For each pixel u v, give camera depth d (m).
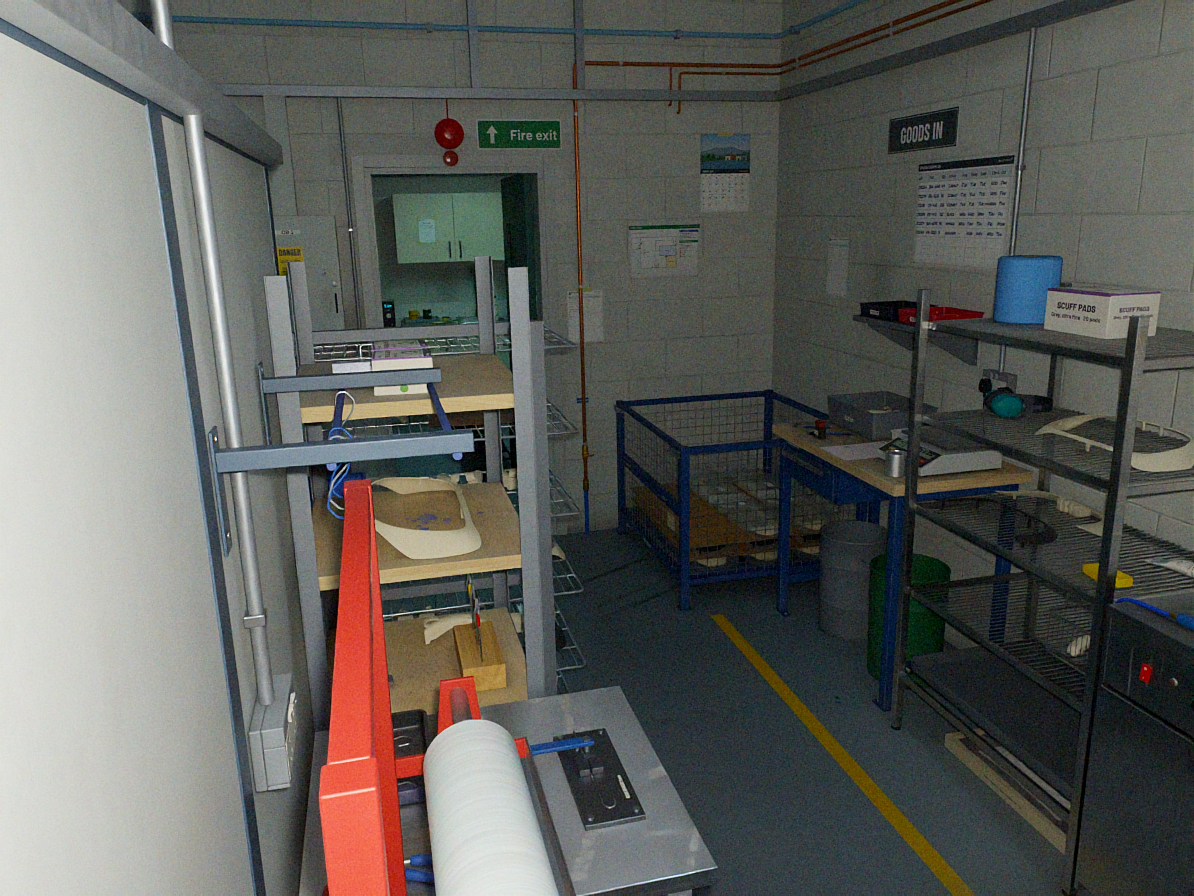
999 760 2.716
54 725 0.522
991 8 3.343
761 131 5.070
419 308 8.530
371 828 0.481
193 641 0.885
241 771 1.064
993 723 2.849
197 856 0.833
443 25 4.493
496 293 8.683
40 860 0.488
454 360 2.072
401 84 4.551
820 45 4.569
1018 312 2.767
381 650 1.061
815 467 3.698
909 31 3.838
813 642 3.943
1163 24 2.651
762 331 5.358
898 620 3.179
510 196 5.506
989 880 2.543
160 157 0.910
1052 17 2.994
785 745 3.193
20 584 0.490
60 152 0.617
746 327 5.326
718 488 4.972
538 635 1.802
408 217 7.998
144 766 0.690
